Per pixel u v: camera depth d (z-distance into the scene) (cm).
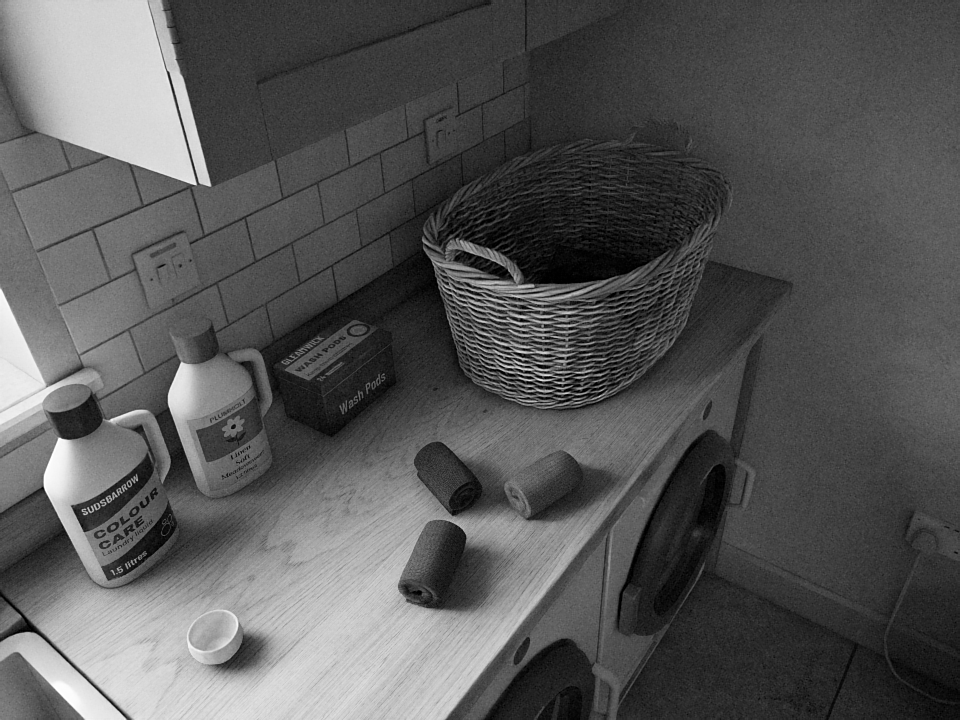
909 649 183.1
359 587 100.3
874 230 142.2
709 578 209.6
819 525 183.0
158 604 99.5
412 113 142.6
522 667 116.6
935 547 164.1
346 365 122.0
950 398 149.2
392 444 122.3
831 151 140.0
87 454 92.6
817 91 136.4
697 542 178.4
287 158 122.6
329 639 94.3
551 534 106.1
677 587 174.0
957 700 179.2
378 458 119.9
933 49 123.1
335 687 89.1
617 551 137.2
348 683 89.5
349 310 144.2
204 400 105.0
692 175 145.9
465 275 113.8
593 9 116.4
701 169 143.7
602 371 124.2
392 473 117.1
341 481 116.2
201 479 112.4
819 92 136.3
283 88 75.6
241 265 122.1
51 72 79.7
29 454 103.7
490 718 115.4
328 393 120.0
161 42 65.9
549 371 132.0
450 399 130.8
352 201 137.4
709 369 134.5
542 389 124.1
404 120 141.5
